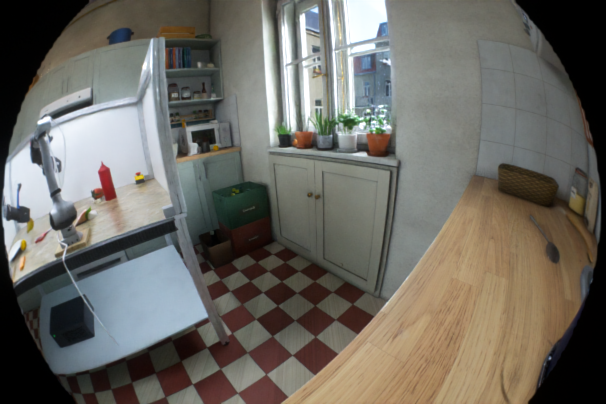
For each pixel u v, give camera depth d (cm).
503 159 61.9
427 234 98.0
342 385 13.8
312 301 135.8
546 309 13.4
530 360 9.0
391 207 107.8
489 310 17.5
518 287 19.0
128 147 127.7
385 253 118.8
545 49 17.0
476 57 55.4
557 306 12.4
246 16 142.5
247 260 182.8
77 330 62.2
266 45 141.5
